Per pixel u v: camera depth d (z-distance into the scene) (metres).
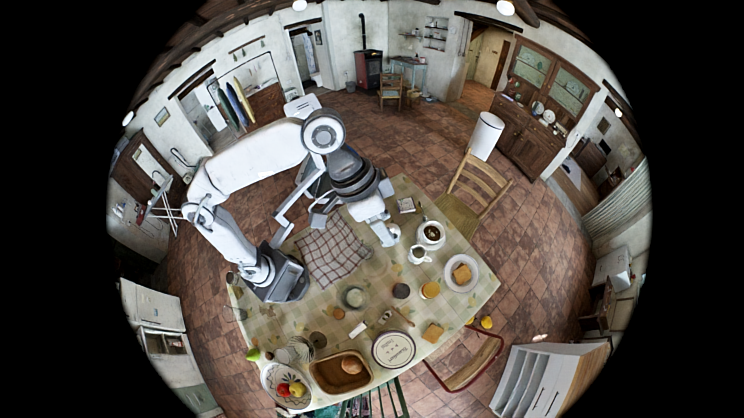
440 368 0.990
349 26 2.121
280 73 2.352
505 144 2.034
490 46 2.838
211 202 0.163
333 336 0.586
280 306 0.639
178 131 1.465
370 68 3.036
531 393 0.387
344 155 0.187
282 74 2.399
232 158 0.138
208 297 1.210
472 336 1.111
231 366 0.830
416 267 0.733
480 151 1.896
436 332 0.578
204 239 1.596
